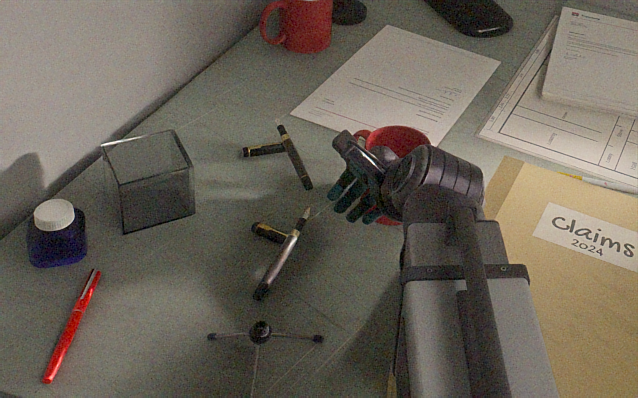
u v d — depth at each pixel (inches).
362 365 35.80
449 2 60.95
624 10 67.31
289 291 38.28
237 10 54.23
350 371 35.45
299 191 43.65
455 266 25.47
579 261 39.19
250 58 52.43
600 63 58.41
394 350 25.67
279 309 37.37
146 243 39.01
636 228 41.80
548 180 43.58
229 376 34.22
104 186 41.42
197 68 51.44
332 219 42.46
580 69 57.26
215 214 41.27
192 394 33.27
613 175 49.58
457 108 51.97
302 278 39.03
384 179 34.07
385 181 33.25
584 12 64.22
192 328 35.74
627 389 33.80
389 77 53.33
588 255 39.62
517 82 55.71
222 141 45.70
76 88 41.11
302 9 52.26
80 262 37.45
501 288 25.04
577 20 62.96
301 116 48.54
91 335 34.58
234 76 50.63
